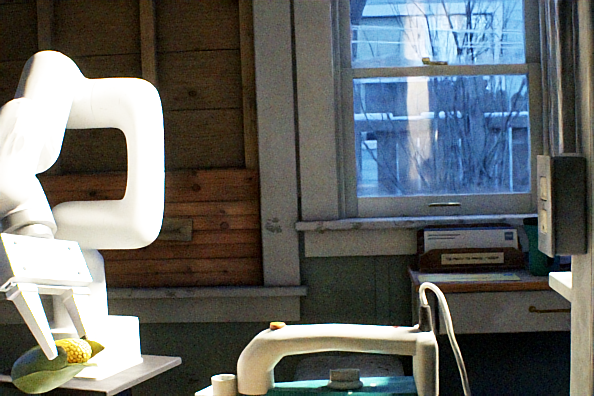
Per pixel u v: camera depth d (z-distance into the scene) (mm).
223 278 2640
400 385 995
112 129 2683
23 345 2701
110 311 2655
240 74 2642
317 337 984
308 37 2537
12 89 2692
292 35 2560
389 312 2618
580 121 948
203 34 2638
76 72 1312
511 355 2604
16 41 2677
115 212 1336
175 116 2666
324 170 2570
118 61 2662
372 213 2628
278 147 2573
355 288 2616
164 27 2644
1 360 2711
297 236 2593
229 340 2656
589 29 903
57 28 2665
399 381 1012
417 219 2539
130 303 2648
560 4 940
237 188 2612
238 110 2652
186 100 2660
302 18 2533
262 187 2586
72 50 2668
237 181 2611
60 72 1279
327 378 2314
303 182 2577
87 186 2642
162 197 1365
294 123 2565
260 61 2553
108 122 1357
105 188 2639
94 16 2654
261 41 2547
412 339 977
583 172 930
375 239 2582
